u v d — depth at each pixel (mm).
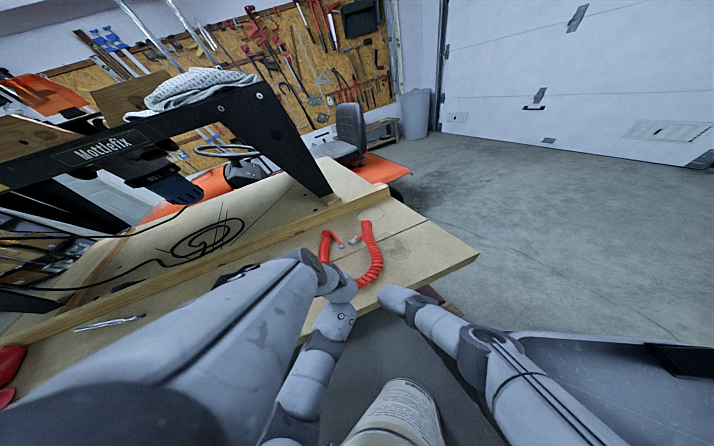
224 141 2217
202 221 585
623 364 537
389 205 407
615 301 819
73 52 1427
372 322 272
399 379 211
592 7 1166
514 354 51
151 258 490
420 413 131
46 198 518
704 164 1171
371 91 2382
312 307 269
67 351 321
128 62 1549
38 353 334
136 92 380
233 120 289
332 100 2325
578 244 1045
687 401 467
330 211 396
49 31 1331
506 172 1690
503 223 1278
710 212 1000
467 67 1958
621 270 901
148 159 384
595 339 590
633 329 741
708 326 698
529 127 1835
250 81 310
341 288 87
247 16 1593
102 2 1268
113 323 326
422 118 2537
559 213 1228
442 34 1956
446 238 303
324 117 2420
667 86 1127
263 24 1669
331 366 77
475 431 176
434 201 1634
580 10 1206
